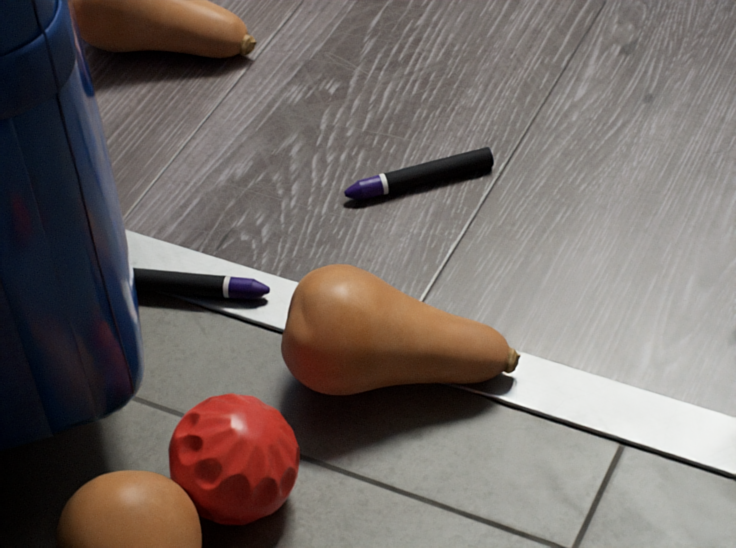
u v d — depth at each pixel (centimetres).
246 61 106.0
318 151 99.2
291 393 85.7
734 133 97.9
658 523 78.4
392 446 82.8
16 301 70.3
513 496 80.1
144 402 86.0
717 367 85.0
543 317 88.4
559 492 80.1
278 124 101.3
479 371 83.1
